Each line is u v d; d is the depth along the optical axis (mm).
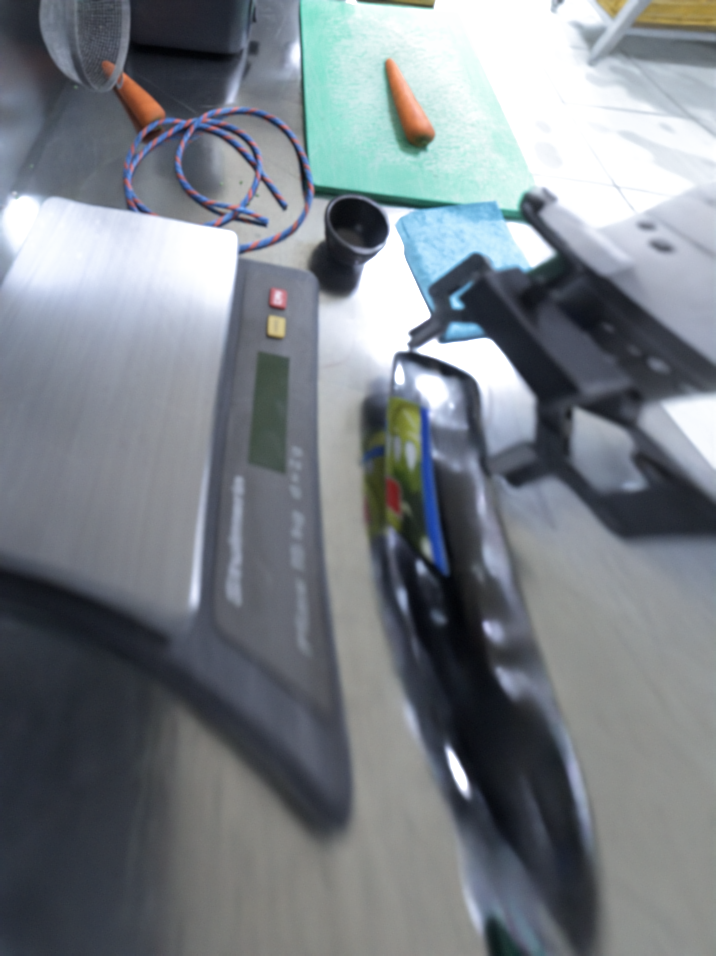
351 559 412
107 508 348
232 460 409
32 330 433
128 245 496
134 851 364
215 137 735
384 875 367
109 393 398
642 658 419
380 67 841
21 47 642
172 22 841
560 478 374
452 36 911
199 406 392
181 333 434
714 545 459
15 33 621
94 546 338
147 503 350
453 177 669
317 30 919
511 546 430
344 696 385
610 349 355
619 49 2300
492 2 2588
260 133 742
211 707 351
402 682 390
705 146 1874
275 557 376
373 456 451
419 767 380
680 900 385
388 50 877
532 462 382
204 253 491
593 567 434
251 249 601
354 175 669
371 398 483
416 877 368
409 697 389
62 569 334
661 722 409
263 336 483
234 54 878
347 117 751
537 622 414
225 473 403
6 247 598
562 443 372
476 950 366
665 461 358
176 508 348
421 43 894
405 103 737
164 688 381
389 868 368
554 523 442
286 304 507
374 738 381
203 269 479
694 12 2052
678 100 2051
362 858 367
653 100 2046
